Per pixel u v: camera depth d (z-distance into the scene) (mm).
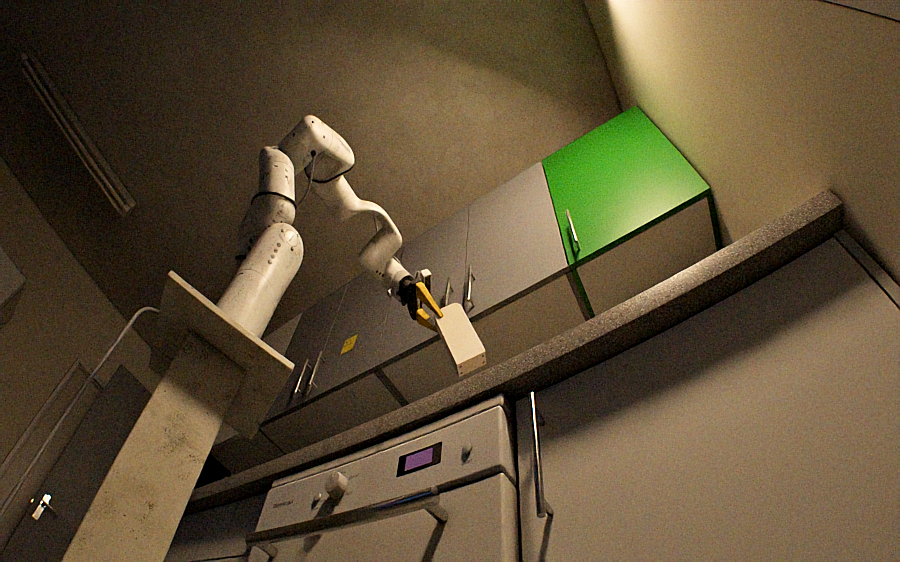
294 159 956
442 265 1705
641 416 518
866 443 317
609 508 462
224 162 2326
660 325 583
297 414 1673
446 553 505
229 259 2692
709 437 442
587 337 612
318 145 952
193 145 2268
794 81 488
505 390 661
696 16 734
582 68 2000
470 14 1899
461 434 629
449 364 1469
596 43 1931
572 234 1258
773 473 368
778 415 402
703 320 550
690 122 1062
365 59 2024
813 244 499
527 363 650
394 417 747
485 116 2159
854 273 432
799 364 419
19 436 1972
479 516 518
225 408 516
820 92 435
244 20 1908
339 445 783
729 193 956
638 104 1641
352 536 610
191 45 1961
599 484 491
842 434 340
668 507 420
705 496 402
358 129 2217
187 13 1870
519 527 533
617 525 442
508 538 486
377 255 1171
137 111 2146
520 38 1946
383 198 2425
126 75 2026
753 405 429
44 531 1684
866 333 380
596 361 623
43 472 2083
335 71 2056
